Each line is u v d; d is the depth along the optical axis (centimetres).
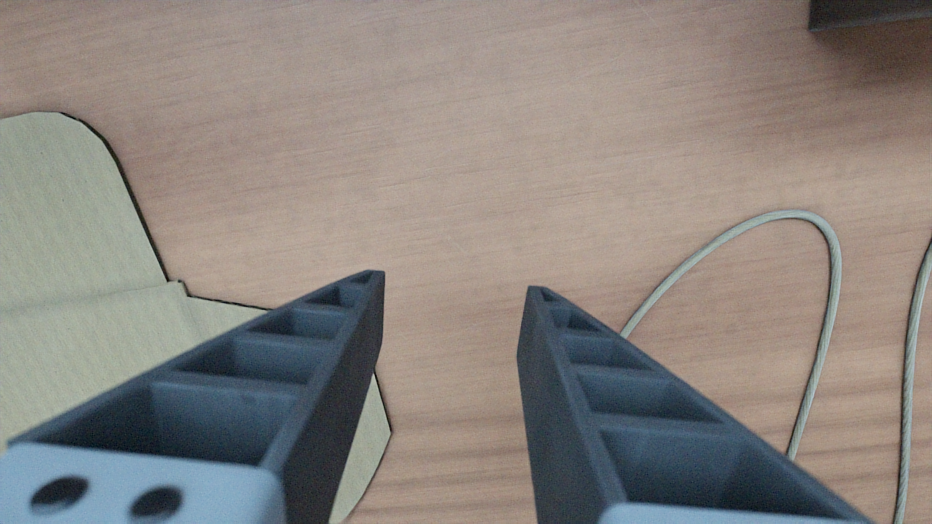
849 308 18.7
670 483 6.7
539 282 18.7
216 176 17.5
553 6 15.1
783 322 19.1
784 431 21.1
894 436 21.1
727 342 19.5
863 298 18.6
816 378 19.7
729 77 15.7
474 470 22.5
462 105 16.3
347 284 10.3
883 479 22.0
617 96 16.1
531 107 16.3
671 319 19.2
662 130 16.4
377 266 18.7
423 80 16.1
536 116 16.4
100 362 20.5
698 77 15.8
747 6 14.9
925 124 16.0
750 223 17.3
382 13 15.3
